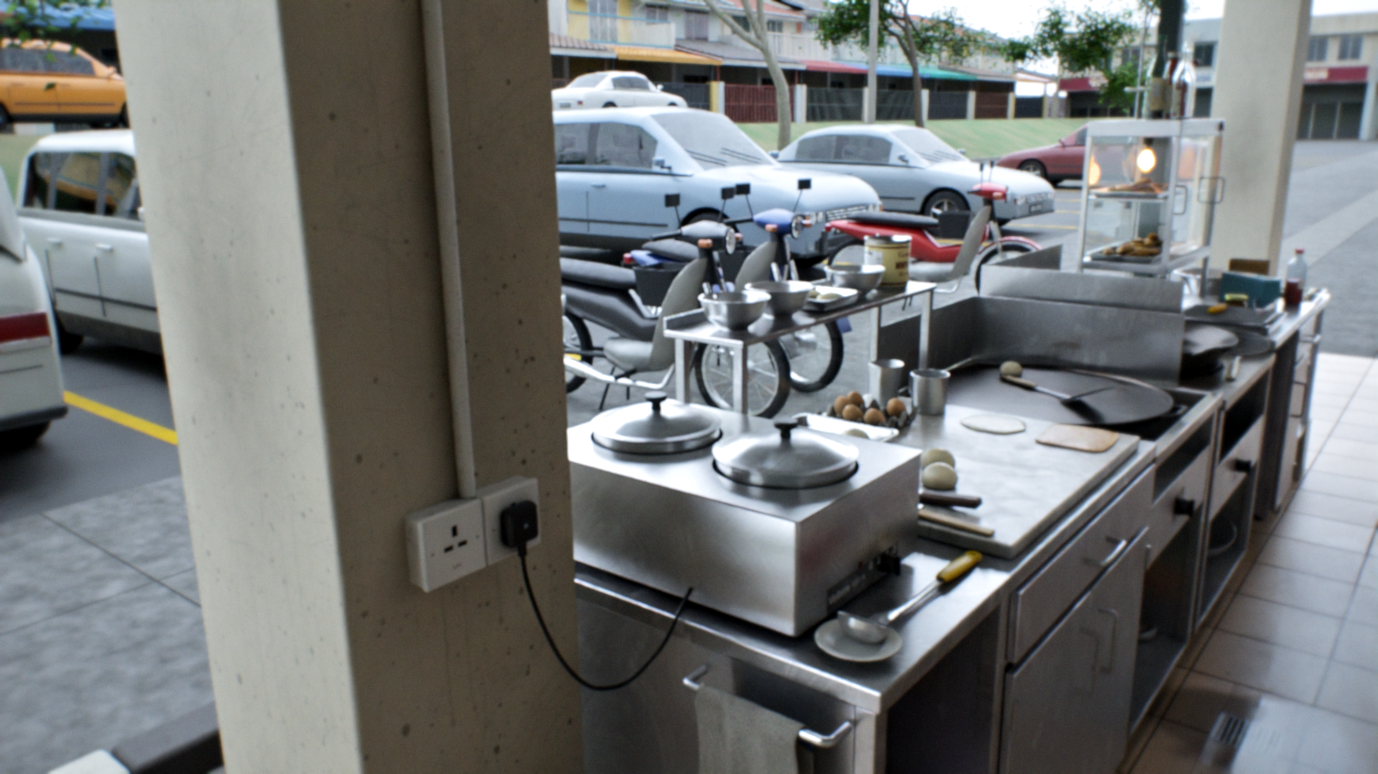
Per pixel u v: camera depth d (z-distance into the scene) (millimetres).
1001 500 1703
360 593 1095
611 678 1486
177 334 1199
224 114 1028
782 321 1885
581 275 5352
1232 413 3227
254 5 953
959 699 1580
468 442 1155
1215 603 3214
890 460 1460
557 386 1285
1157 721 2592
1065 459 1903
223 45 1002
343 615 1087
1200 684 2758
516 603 1284
